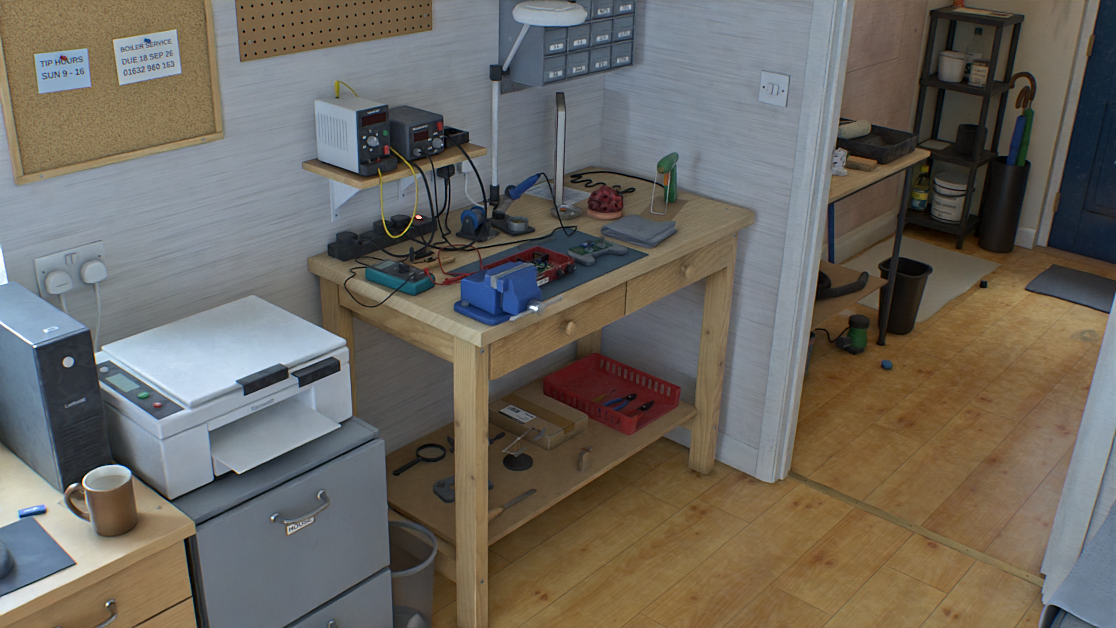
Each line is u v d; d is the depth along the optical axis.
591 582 2.907
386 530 2.321
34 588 1.688
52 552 1.767
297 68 2.469
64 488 1.906
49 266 2.147
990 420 3.759
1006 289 4.834
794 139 2.963
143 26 2.145
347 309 2.683
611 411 3.191
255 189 2.482
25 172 2.050
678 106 3.183
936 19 5.009
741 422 3.381
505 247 2.751
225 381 2.024
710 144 3.149
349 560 2.259
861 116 4.779
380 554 2.329
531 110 3.122
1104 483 2.668
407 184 2.807
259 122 2.435
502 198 2.849
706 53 3.065
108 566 1.755
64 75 2.051
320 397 2.184
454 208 3.001
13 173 2.035
